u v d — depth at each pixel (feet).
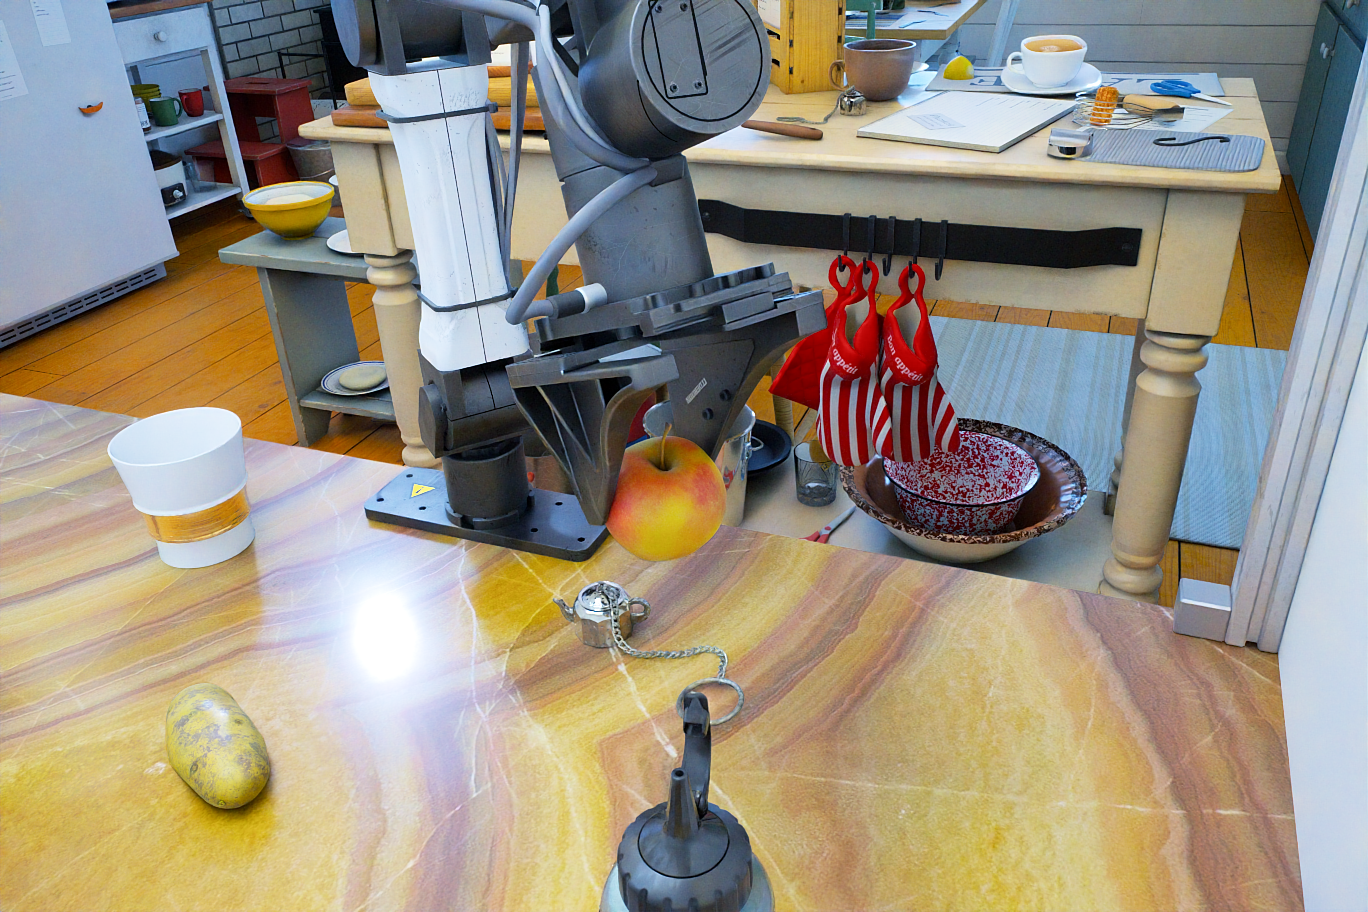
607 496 1.640
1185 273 4.443
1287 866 1.789
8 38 10.193
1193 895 1.747
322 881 1.836
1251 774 1.963
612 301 1.527
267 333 11.006
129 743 2.147
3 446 3.289
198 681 2.301
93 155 11.183
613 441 1.548
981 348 9.944
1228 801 1.911
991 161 4.445
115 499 2.984
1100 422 8.609
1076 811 1.903
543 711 2.176
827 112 5.379
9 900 1.832
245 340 10.864
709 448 1.774
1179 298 4.497
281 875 1.851
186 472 2.526
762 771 2.012
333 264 7.750
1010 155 4.515
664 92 1.263
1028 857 1.822
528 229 5.512
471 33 2.195
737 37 1.300
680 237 1.514
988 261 4.625
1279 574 2.160
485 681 2.263
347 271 7.733
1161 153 4.398
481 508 2.693
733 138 4.980
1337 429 1.991
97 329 11.273
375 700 2.226
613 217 1.492
